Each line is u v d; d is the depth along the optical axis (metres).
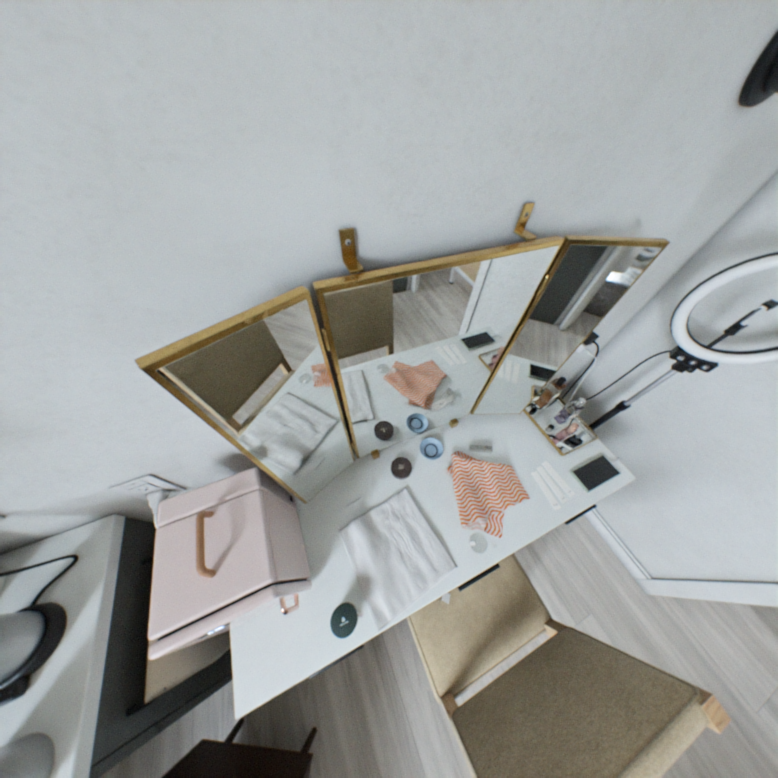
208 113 0.206
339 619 0.547
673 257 0.719
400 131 0.264
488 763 0.477
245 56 0.193
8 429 0.334
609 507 1.307
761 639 1.179
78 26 0.161
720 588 0.967
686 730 0.408
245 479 0.497
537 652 0.681
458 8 0.218
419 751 0.952
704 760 0.968
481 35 0.235
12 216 0.206
